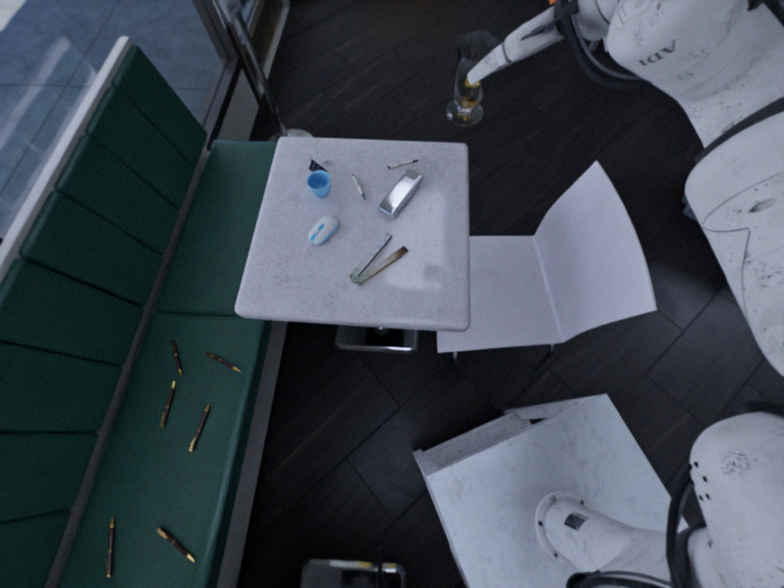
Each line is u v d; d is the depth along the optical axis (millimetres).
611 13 318
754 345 1500
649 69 273
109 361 1009
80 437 928
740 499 200
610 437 703
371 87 2168
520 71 2190
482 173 1891
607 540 471
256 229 886
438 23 2394
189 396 1041
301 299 808
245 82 1935
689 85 285
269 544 1269
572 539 538
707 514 227
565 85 2133
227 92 1763
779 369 193
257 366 1099
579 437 705
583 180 956
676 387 1442
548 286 1158
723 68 269
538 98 2096
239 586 1224
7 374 770
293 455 1381
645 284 788
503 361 1502
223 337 1107
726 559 219
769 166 190
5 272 776
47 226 842
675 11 234
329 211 900
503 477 681
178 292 1170
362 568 1214
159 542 900
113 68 1018
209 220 1280
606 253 901
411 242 859
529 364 1494
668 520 306
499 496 669
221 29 1715
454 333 1082
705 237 1707
